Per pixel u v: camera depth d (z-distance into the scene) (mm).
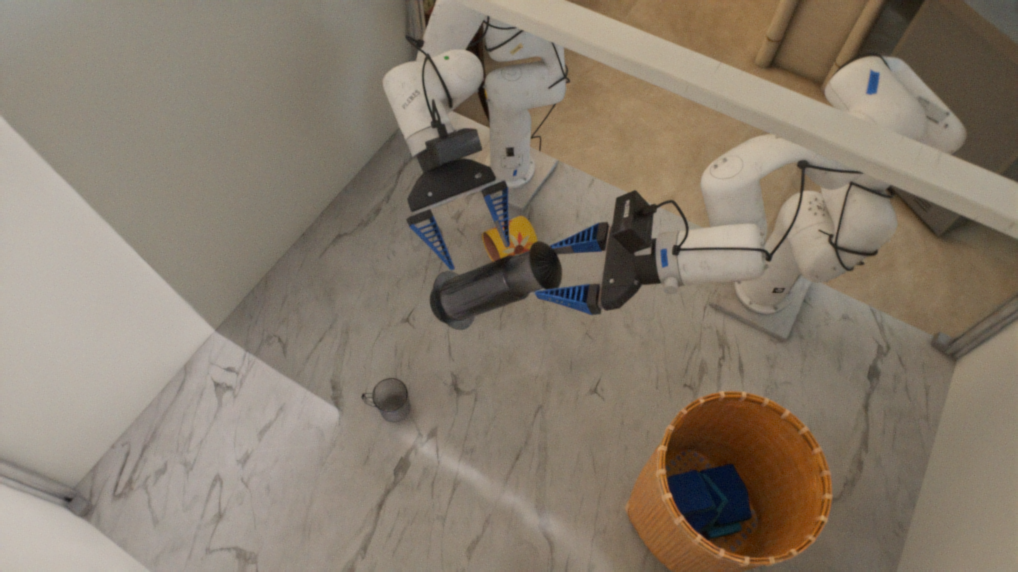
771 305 1480
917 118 904
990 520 1034
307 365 1432
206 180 1233
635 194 871
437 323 1485
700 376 1429
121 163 1050
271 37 1210
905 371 1439
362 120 1598
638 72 528
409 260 1565
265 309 1497
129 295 1195
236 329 1472
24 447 1139
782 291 1425
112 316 1182
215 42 1103
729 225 884
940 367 1445
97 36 917
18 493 1107
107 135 1004
